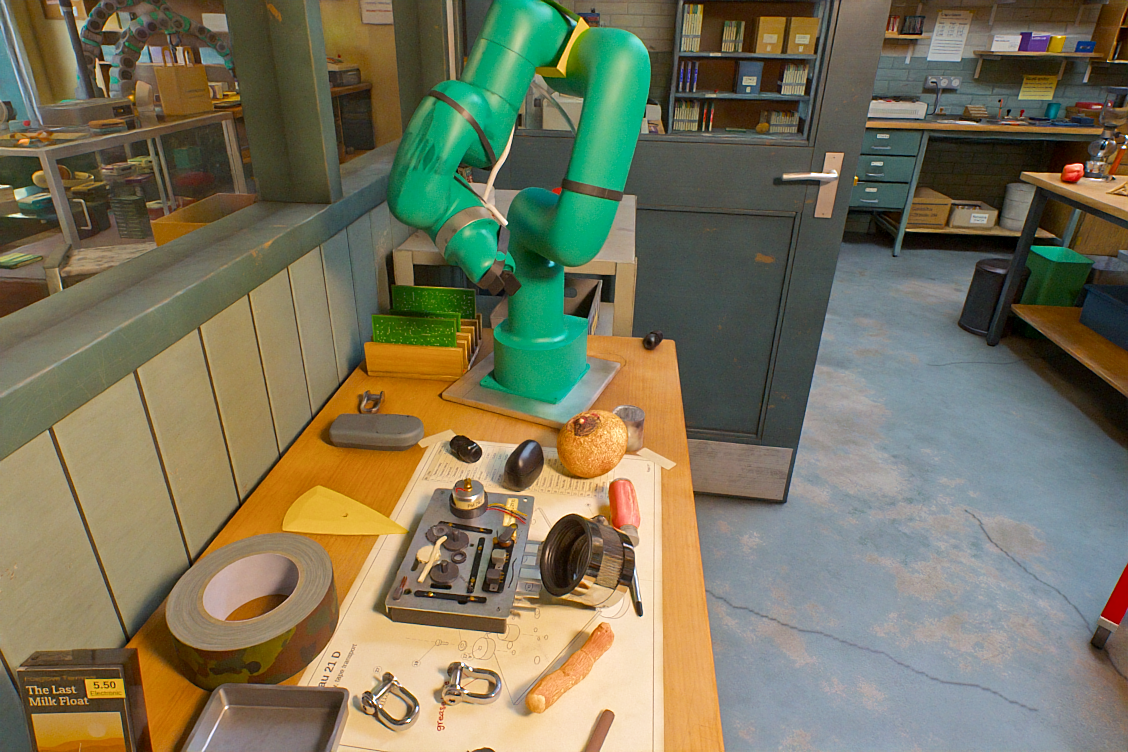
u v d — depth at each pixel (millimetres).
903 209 4272
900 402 2657
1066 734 1403
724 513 2029
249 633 525
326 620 569
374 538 697
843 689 1491
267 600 620
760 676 1518
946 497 2116
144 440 621
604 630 553
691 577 654
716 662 1550
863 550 1893
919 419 2542
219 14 4680
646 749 496
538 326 920
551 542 623
